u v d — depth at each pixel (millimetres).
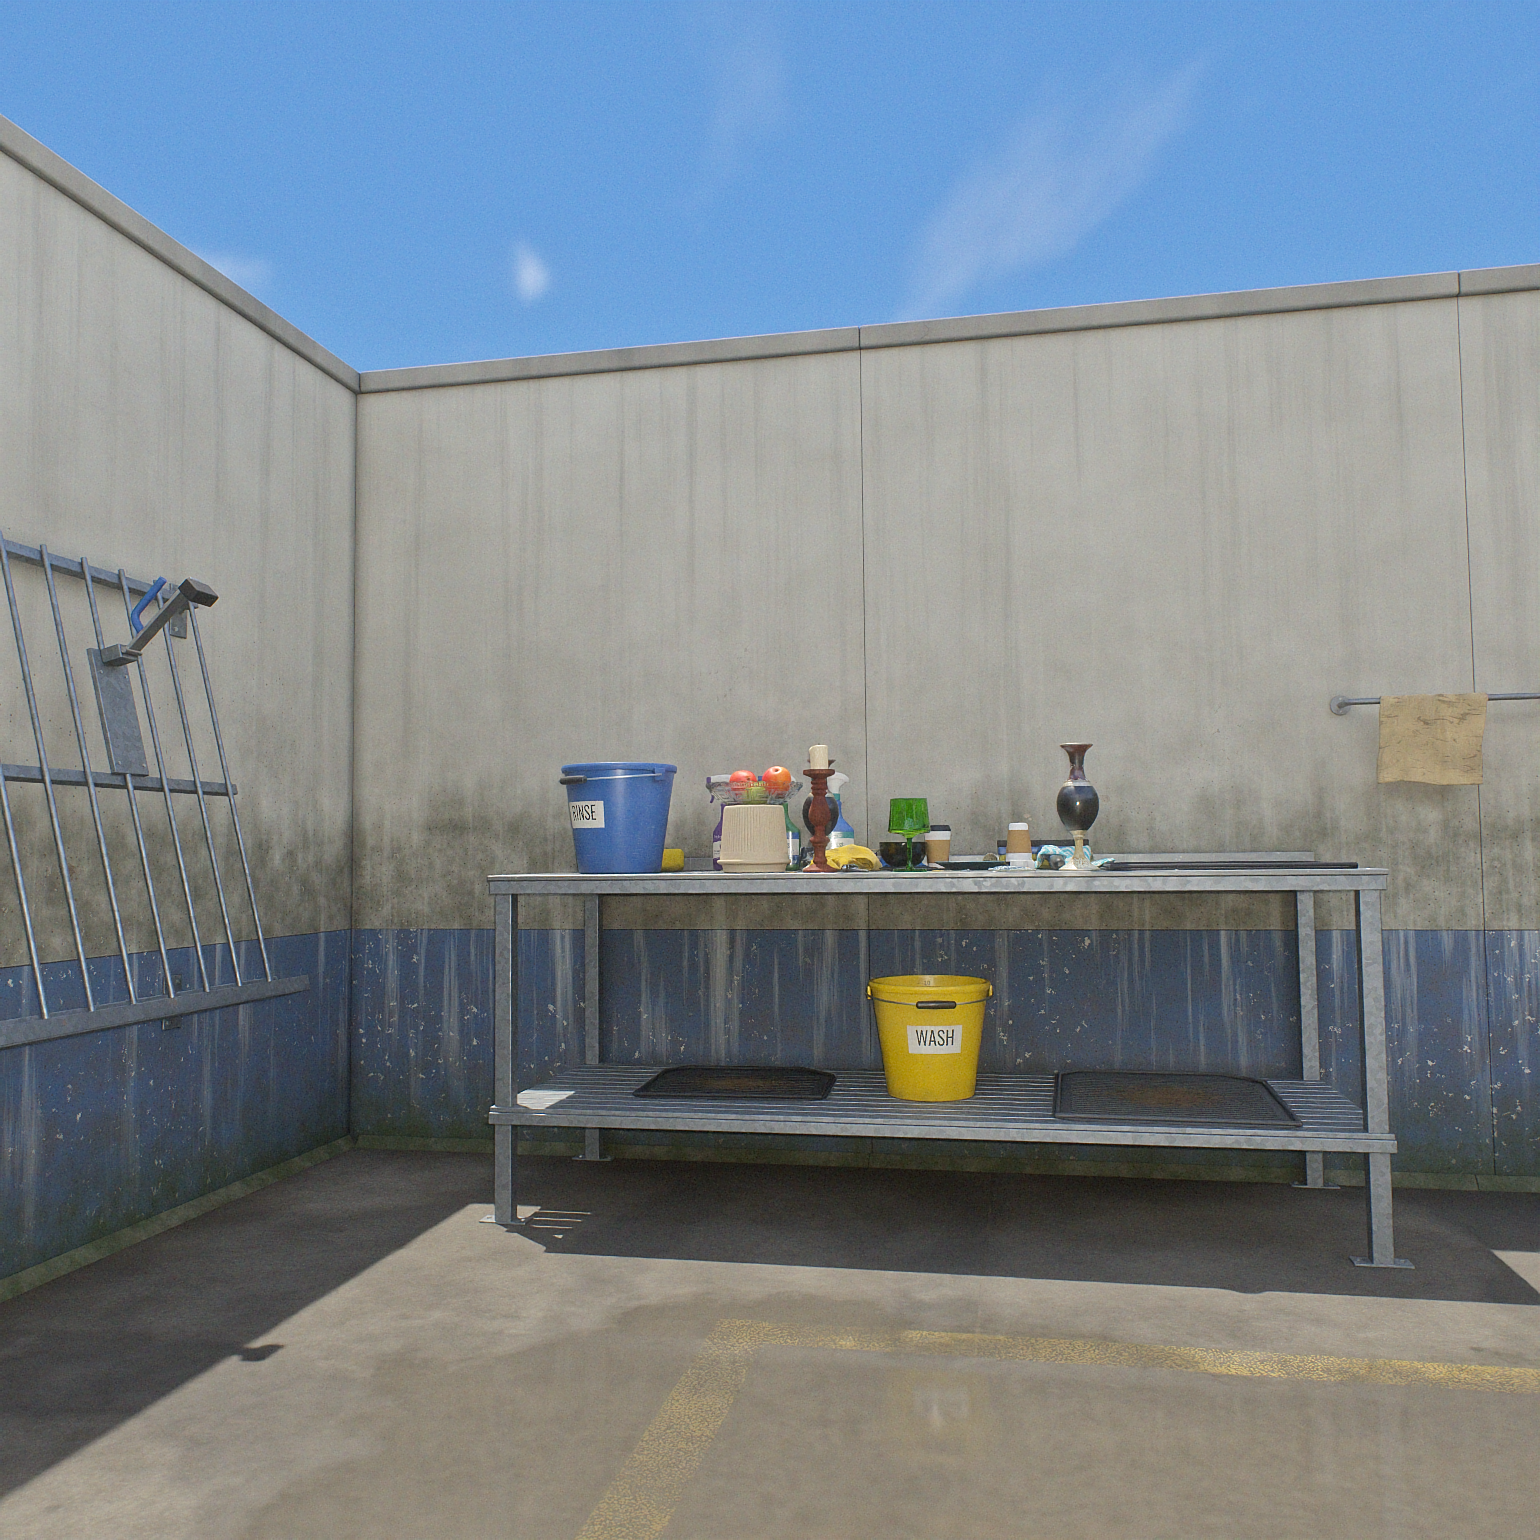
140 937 2801
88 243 2690
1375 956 2523
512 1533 1536
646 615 3553
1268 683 3219
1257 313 3270
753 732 3474
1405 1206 2907
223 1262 2590
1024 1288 2385
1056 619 3331
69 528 2618
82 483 2657
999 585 3365
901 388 3446
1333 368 3230
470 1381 1985
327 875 3557
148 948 2825
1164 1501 1596
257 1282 2465
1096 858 3262
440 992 3611
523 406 3661
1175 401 3302
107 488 2730
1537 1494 1603
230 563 3150
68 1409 1900
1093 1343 2112
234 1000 2578
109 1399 1934
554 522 3622
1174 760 3253
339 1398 1929
